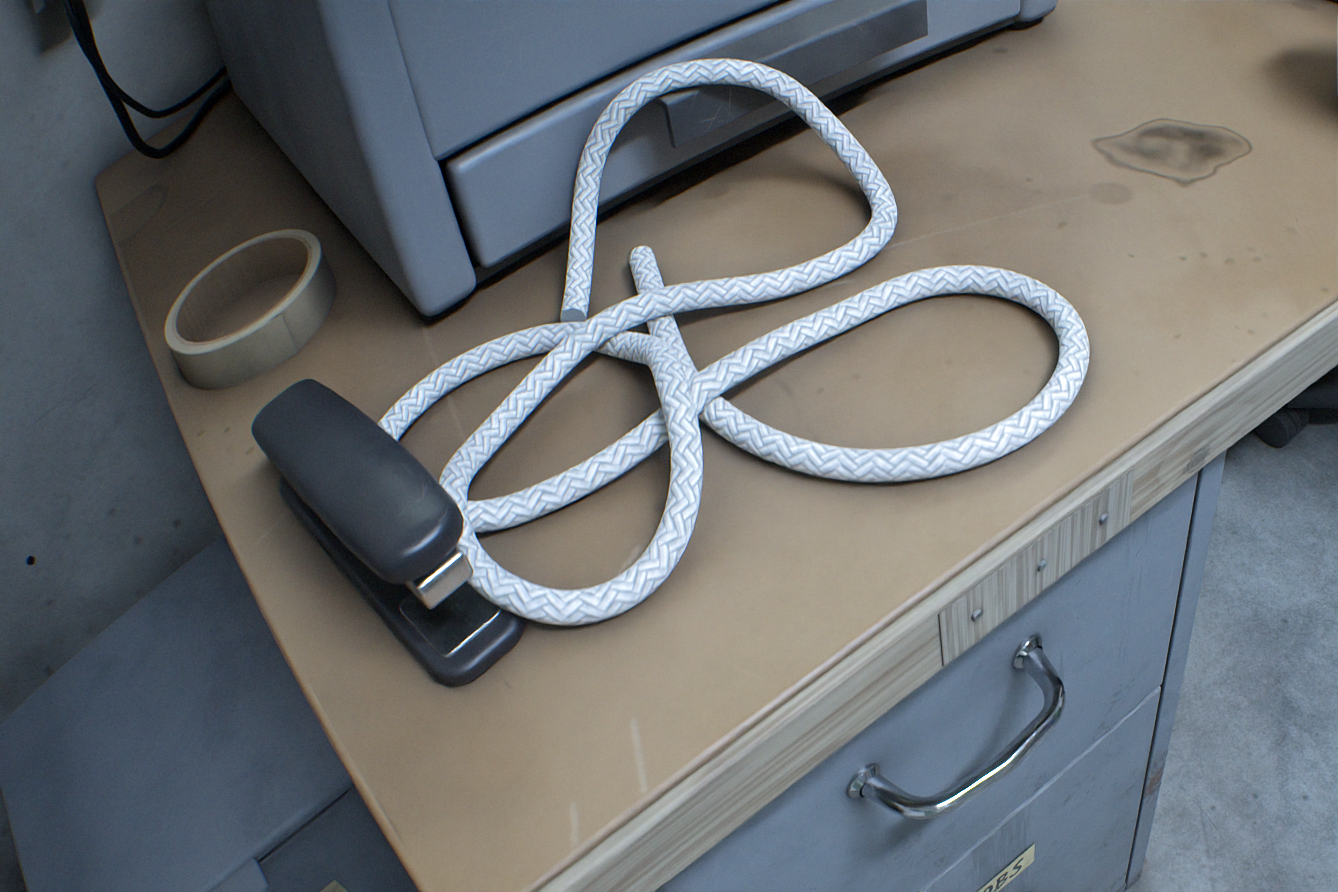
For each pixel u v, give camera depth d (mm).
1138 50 601
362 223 461
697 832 360
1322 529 1372
